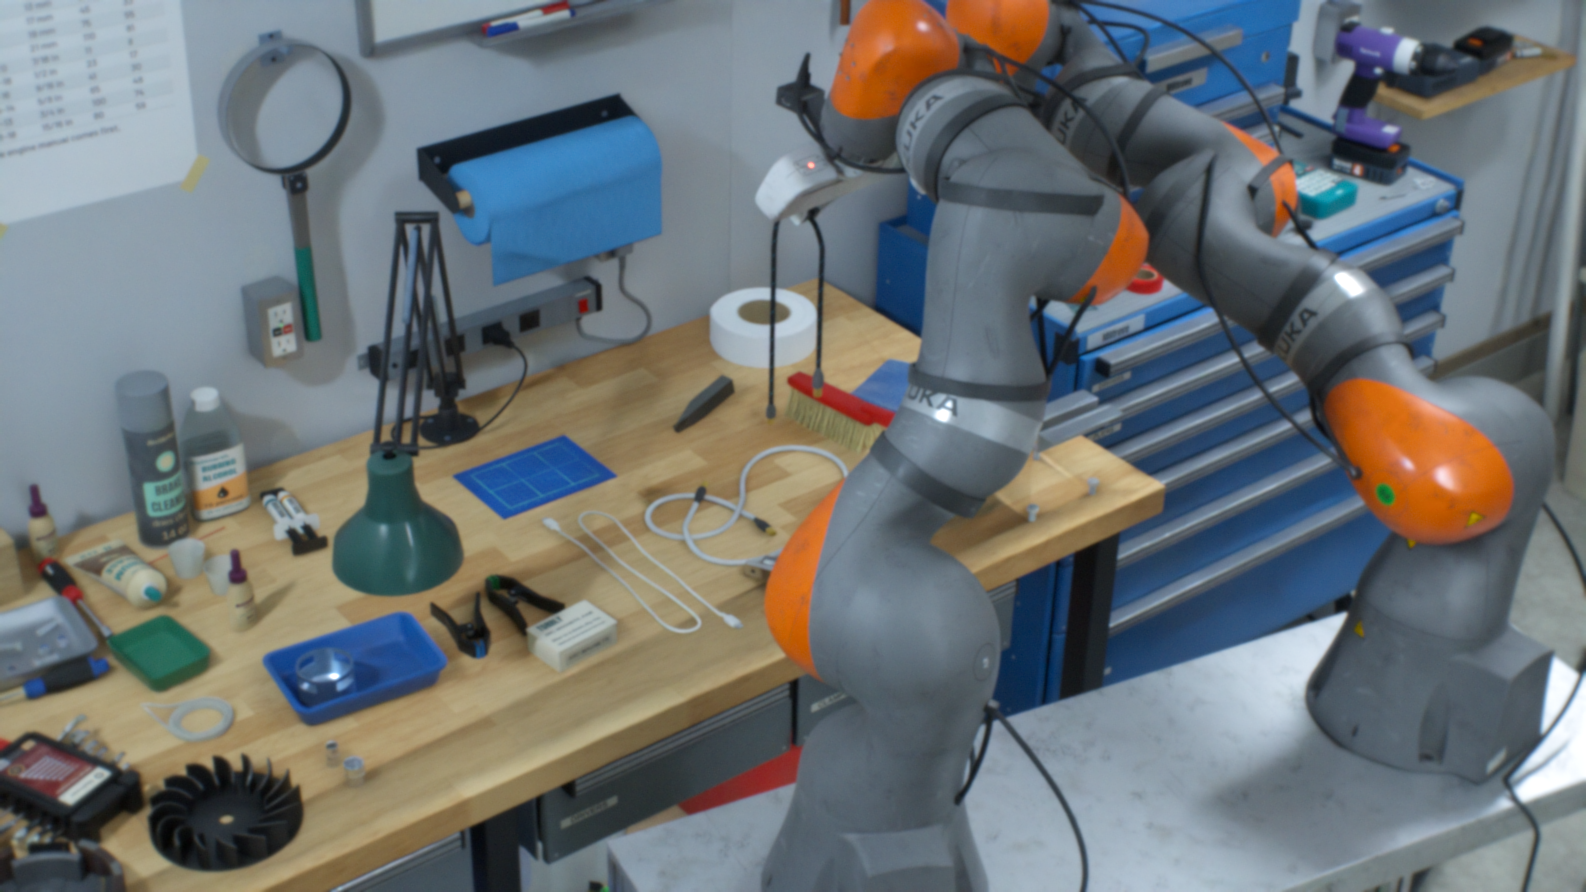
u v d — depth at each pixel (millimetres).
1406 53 3699
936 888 2265
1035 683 3693
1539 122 4751
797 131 3476
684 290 3478
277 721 2641
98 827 2447
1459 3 4389
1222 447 3673
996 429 2176
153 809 2459
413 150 3063
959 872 2363
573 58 3158
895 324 3481
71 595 2816
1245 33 3482
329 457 3135
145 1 2733
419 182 3091
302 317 3031
